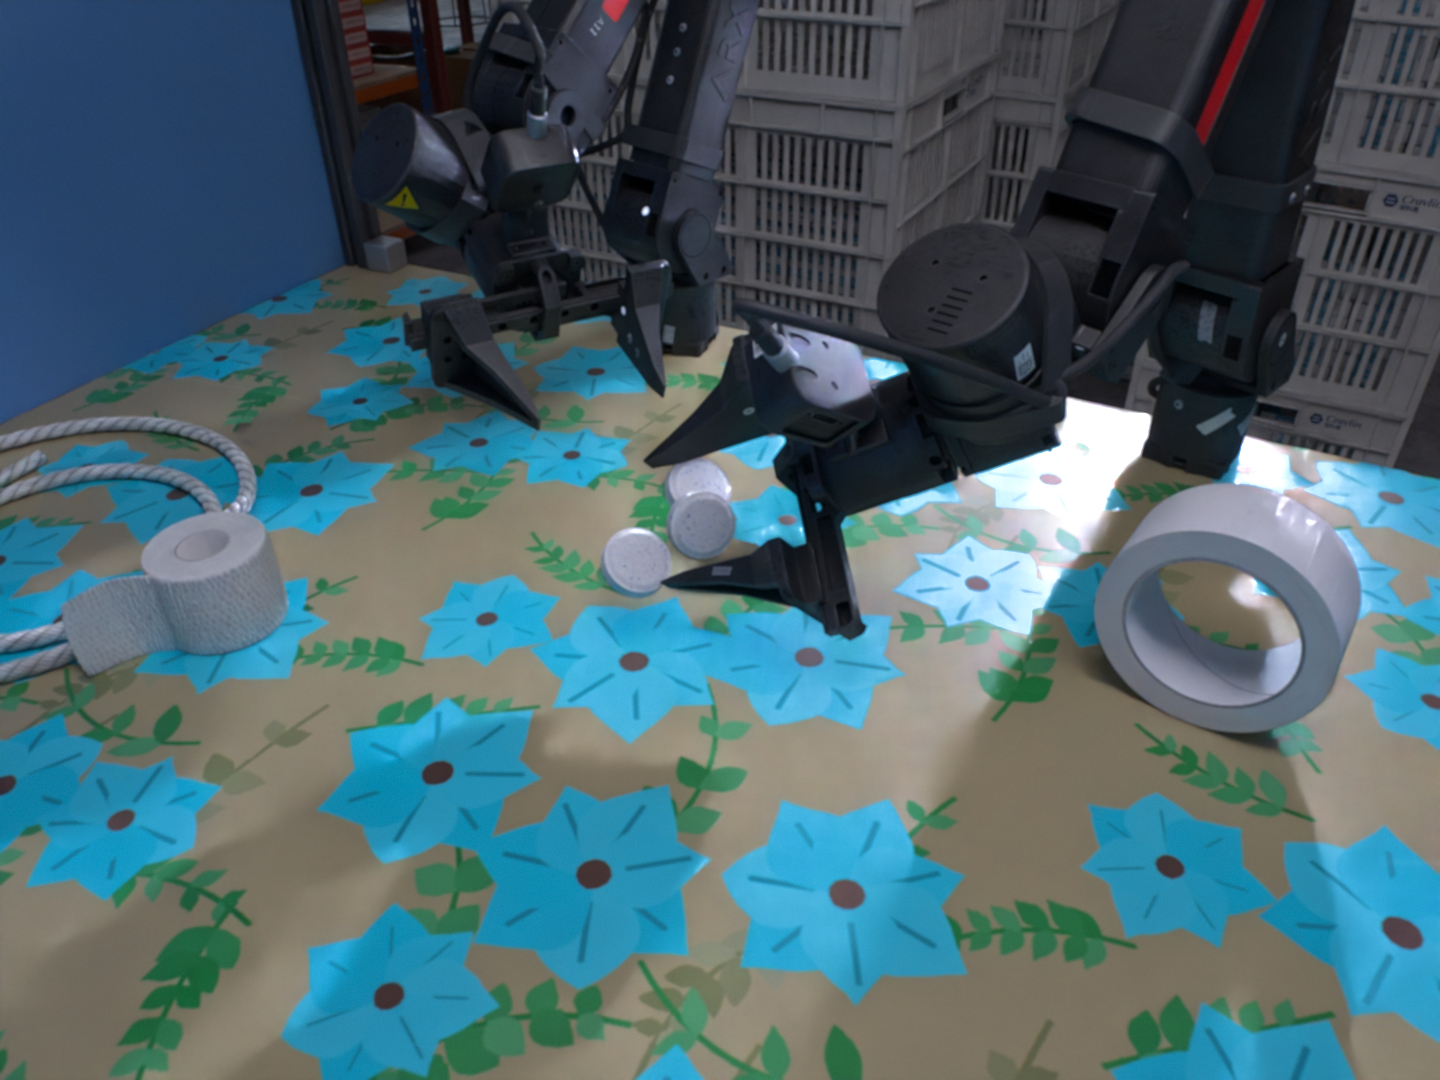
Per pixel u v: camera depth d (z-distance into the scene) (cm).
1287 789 45.0
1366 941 38.6
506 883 41.6
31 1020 36.5
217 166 85.7
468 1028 36.5
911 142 142.6
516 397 56.7
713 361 81.8
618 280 64.5
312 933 39.7
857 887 41.3
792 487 51.1
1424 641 53.0
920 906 40.5
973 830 43.6
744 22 72.5
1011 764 46.6
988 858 42.4
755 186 150.9
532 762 47.1
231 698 50.7
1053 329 41.2
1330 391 156.1
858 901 40.8
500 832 43.8
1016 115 179.4
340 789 45.8
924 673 51.7
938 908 40.4
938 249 41.4
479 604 56.7
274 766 46.9
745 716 49.4
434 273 99.0
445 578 58.7
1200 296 60.2
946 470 48.1
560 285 61.3
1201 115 43.5
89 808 44.9
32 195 72.7
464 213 62.0
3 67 68.4
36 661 51.7
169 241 83.6
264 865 42.4
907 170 141.9
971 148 170.3
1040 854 42.5
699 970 38.4
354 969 38.4
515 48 62.6
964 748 47.5
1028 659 52.4
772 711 49.6
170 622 52.3
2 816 44.4
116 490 67.0
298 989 37.7
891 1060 35.4
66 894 41.1
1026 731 48.3
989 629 54.4
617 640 54.1
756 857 42.6
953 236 41.3
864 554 60.1
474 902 40.9
